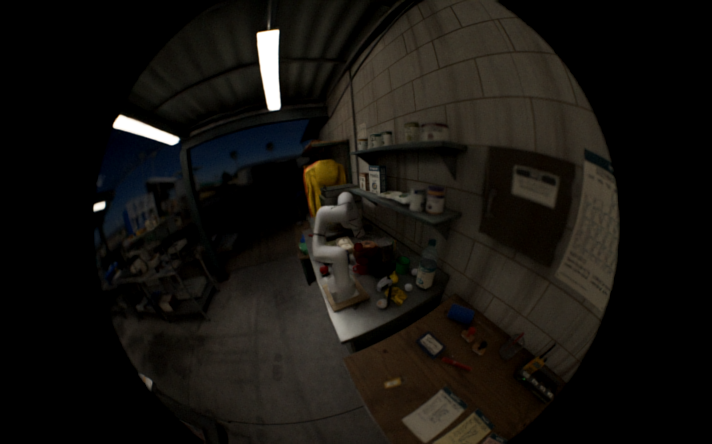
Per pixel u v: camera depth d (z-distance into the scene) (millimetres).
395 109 808
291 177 10147
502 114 298
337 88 1475
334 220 744
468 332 438
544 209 224
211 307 1463
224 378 646
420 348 478
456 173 593
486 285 528
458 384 285
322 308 1681
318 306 1710
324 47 818
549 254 214
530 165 239
